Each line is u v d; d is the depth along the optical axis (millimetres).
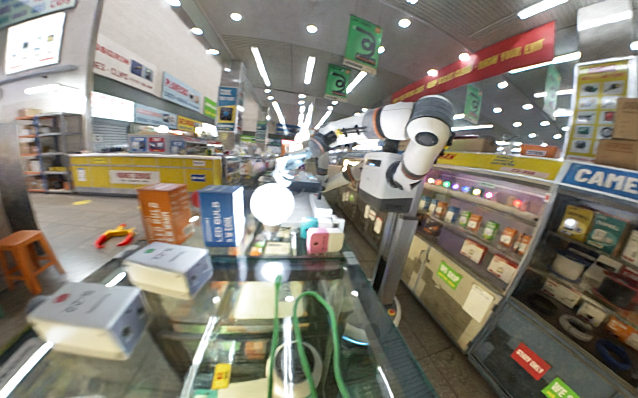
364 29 2963
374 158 798
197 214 462
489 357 785
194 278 207
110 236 1436
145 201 253
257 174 1170
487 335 835
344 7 2920
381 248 1073
